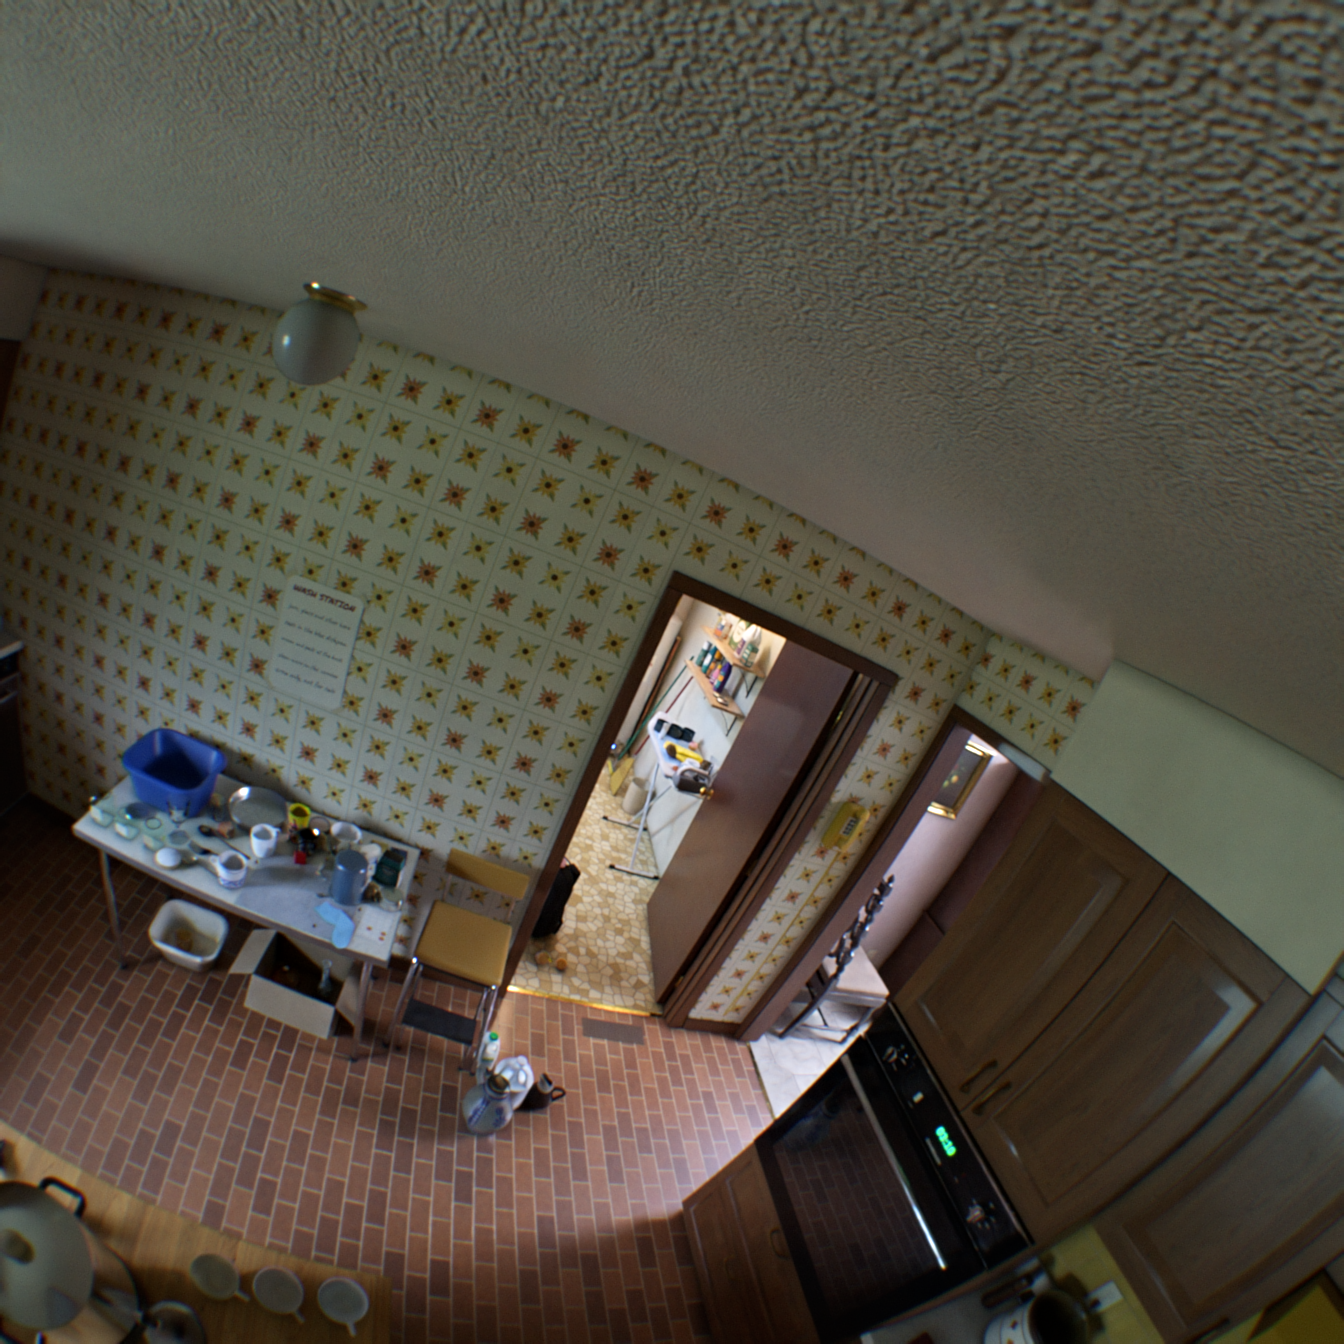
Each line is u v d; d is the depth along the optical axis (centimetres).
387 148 26.7
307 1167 125.4
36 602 134.8
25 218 34.6
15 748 144.3
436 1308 101.5
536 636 187.0
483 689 190.1
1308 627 29.5
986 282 22.6
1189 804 79.3
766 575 193.9
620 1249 148.0
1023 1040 93.7
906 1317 76.3
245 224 47.5
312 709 179.8
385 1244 114.8
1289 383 13.2
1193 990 65.8
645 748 538.2
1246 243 9.2
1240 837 67.3
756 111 16.9
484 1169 159.6
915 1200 87.9
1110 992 81.1
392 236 47.4
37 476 118.3
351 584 167.8
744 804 282.0
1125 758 96.2
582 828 415.8
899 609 208.1
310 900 154.9
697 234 31.7
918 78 11.4
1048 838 109.9
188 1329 30.6
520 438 162.5
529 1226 144.7
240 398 135.8
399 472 158.4
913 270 25.2
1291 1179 39.7
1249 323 12.4
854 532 160.4
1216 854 70.9
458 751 196.5
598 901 346.7
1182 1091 58.5
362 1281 58.5
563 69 16.5
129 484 133.8
